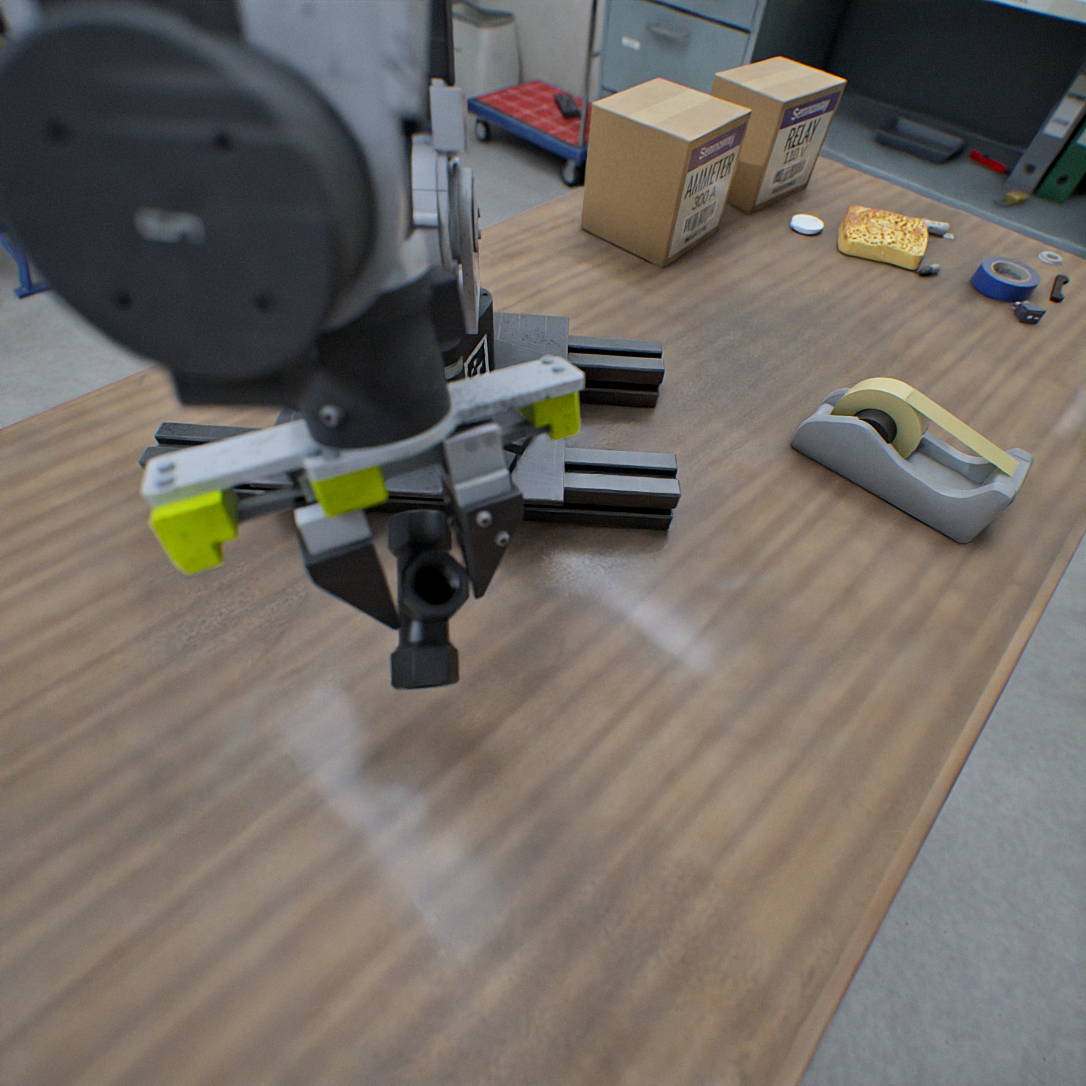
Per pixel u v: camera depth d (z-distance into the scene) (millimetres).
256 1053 248
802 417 510
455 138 284
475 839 301
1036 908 1047
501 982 267
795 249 686
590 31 2166
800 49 1979
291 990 261
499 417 408
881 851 309
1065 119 1589
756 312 603
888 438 430
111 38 86
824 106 691
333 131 118
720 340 571
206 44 88
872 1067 905
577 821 309
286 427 220
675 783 323
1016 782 1177
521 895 288
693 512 440
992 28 1810
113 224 100
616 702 349
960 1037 933
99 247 102
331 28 120
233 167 96
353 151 126
